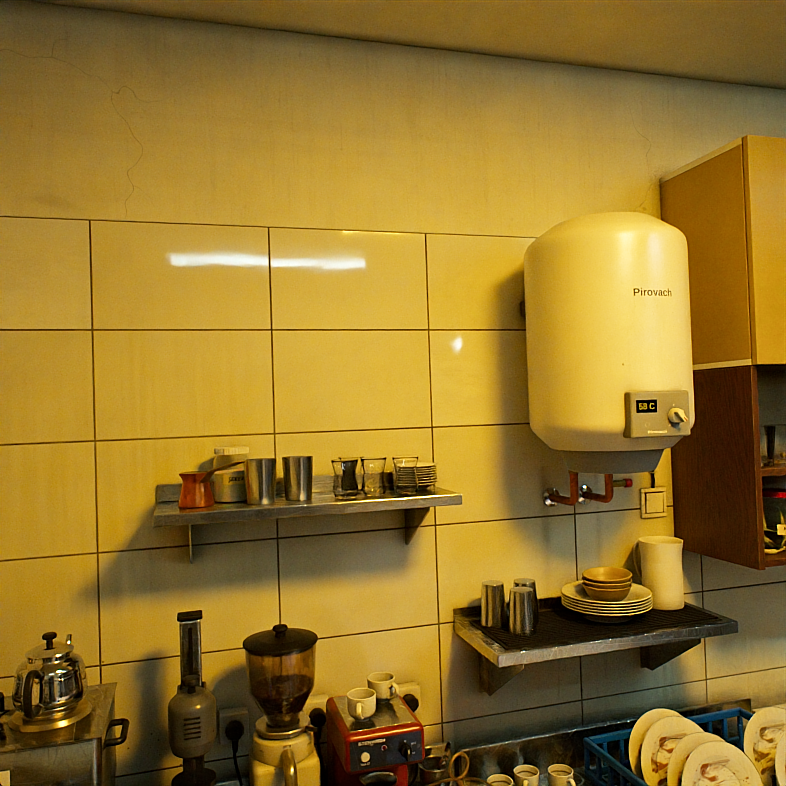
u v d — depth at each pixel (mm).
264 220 1700
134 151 1622
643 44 1850
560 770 1762
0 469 1526
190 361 1643
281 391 1699
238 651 1653
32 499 1542
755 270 1692
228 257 1673
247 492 1516
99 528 1577
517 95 1898
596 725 1868
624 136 1987
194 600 1629
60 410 1563
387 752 1424
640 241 1524
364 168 1773
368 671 1737
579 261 1552
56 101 1579
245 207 1688
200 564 1635
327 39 1756
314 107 1742
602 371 1528
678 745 1564
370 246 1771
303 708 1649
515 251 1882
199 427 1643
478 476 1833
